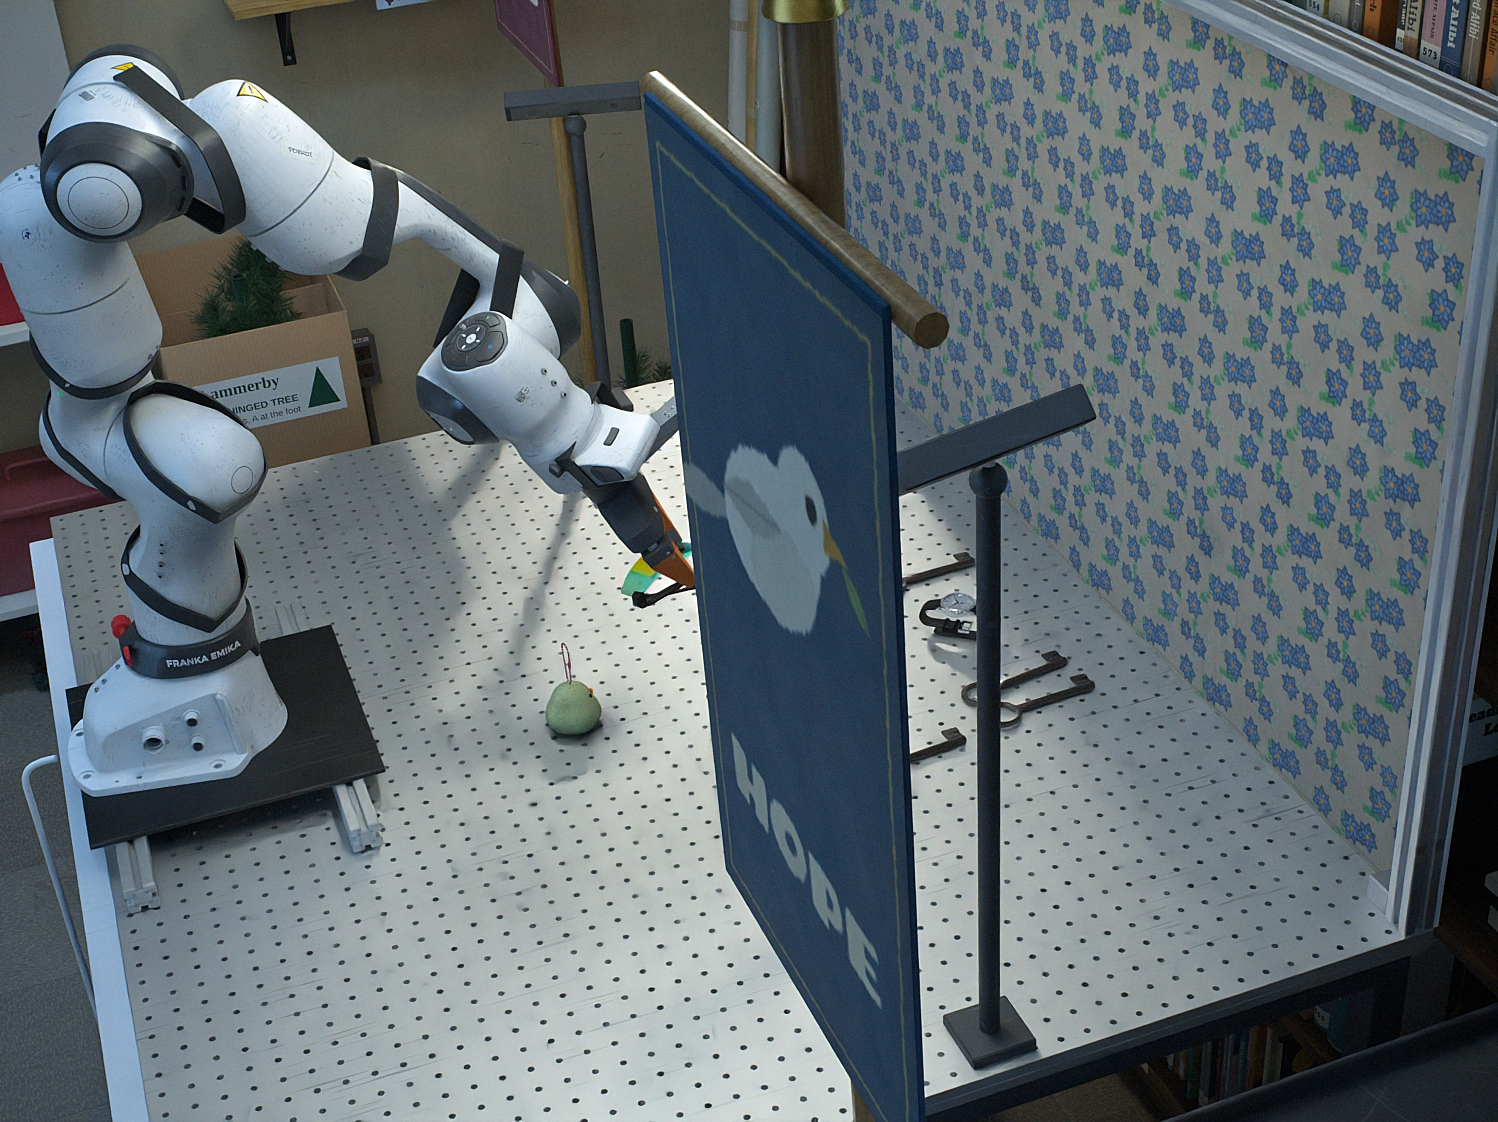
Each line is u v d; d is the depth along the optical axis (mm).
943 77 2393
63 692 2308
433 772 2131
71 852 3481
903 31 2471
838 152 940
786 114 933
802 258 897
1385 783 1852
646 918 1916
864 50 2601
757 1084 1729
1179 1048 1808
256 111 1754
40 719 3825
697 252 1045
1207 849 1947
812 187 943
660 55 4080
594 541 2507
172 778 2076
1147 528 2175
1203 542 2066
